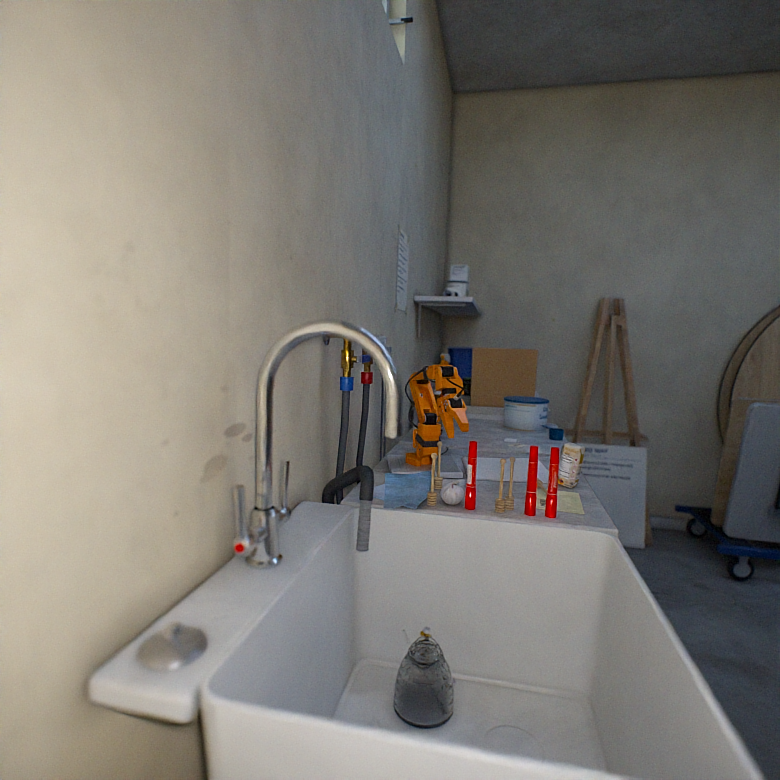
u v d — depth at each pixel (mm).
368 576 1001
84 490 480
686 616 2242
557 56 2843
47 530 442
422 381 1333
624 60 2862
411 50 1897
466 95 3298
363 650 1006
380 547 994
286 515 794
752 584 2566
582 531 913
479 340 3442
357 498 1081
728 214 3053
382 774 433
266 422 716
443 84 2835
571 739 826
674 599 2389
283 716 447
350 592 960
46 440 436
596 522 982
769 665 1914
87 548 487
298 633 711
